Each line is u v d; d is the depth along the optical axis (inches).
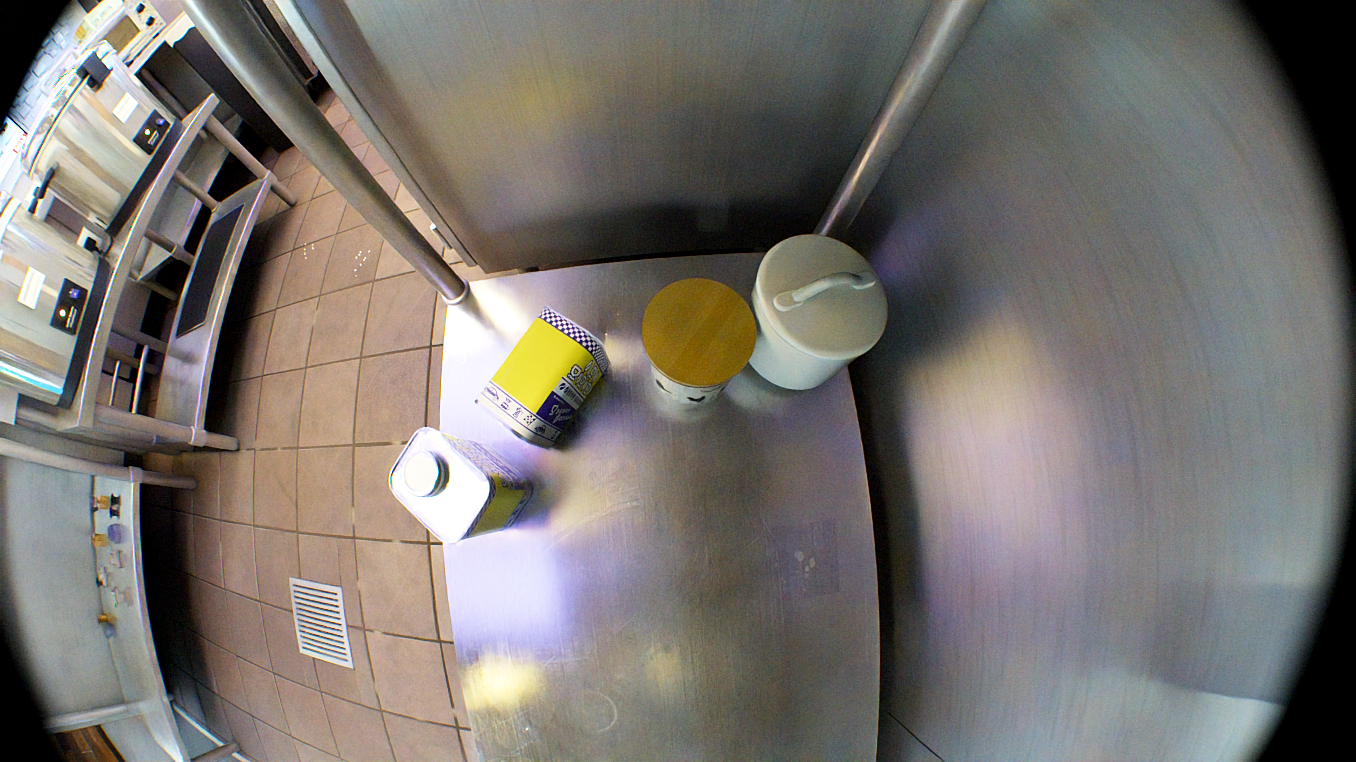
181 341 24.18
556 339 16.29
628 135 15.47
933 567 15.21
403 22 8.03
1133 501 5.52
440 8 8.03
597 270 21.89
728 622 17.19
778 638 16.91
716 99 13.79
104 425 13.91
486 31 9.43
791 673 16.38
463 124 13.24
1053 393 8.78
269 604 23.73
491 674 16.33
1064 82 5.39
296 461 27.51
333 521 26.23
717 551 18.11
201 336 24.19
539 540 18.24
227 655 21.25
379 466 27.55
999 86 7.92
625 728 15.68
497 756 14.92
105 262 10.72
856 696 15.82
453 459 14.05
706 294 16.17
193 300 25.27
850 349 14.43
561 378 16.01
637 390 20.13
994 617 10.65
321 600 24.30
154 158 12.75
